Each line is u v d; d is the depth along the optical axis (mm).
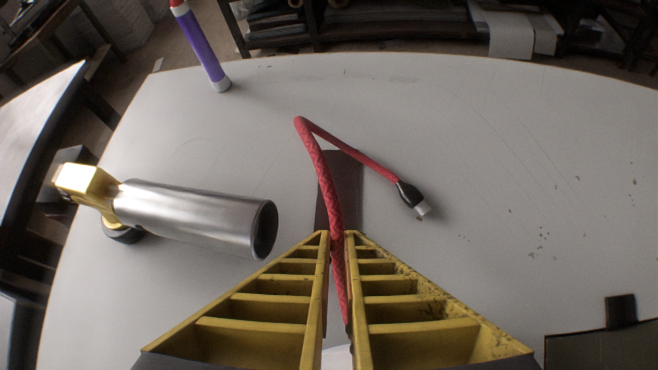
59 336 178
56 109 374
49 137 378
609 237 160
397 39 1454
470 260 174
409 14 1327
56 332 180
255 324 61
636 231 156
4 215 270
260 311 72
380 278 84
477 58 262
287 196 216
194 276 194
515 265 167
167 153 257
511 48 1207
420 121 232
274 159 234
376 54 281
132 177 250
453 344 59
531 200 186
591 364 123
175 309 184
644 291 134
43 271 345
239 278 190
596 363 123
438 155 215
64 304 193
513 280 163
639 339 119
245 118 261
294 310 72
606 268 150
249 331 59
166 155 256
